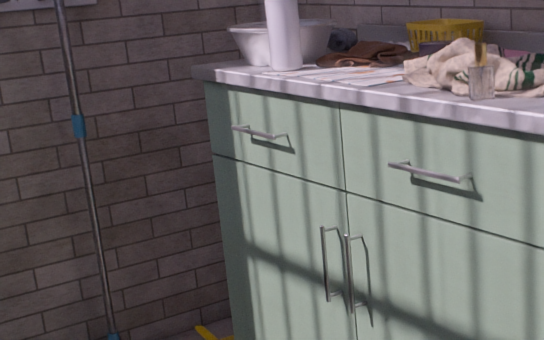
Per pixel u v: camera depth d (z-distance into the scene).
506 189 1.384
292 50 1.852
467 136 1.427
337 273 1.830
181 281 2.724
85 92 2.431
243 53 2.023
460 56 1.458
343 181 1.736
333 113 1.709
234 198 2.117
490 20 2.003
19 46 2.302
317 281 1.901
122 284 2.605
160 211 2.637
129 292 2.624
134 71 2.506
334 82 1.689
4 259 2.380
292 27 1.842
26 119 2.347
